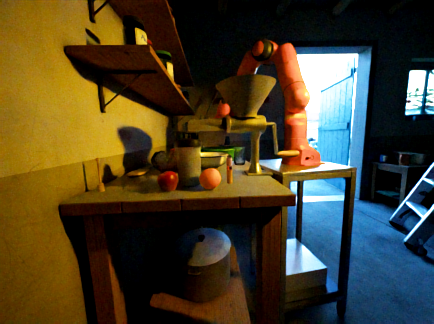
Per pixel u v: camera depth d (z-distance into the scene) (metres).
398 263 1.201
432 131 2.260
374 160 2.283
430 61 2.242
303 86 0.772
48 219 0.409
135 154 0.892
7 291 0.324
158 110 1.320
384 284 1.039
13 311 0.332
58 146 0.443
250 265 1.150
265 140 2.193
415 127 2.244
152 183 0.604
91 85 0.576
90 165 0.558
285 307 0.792
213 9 1.970
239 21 1.997
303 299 0.817
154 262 1.118
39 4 0.405
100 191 0.521
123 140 0.774
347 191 0.783
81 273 0.505
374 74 2.127
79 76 0.523
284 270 0.758
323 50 2.153
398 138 2.255
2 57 0.329
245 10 1.984
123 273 0.736
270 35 2.030
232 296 0.786
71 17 0.500
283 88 0.843
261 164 0.910
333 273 1.132
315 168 0.765
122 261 0.731
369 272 1.131
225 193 0.476
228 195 0.459
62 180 0.451
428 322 0.827
